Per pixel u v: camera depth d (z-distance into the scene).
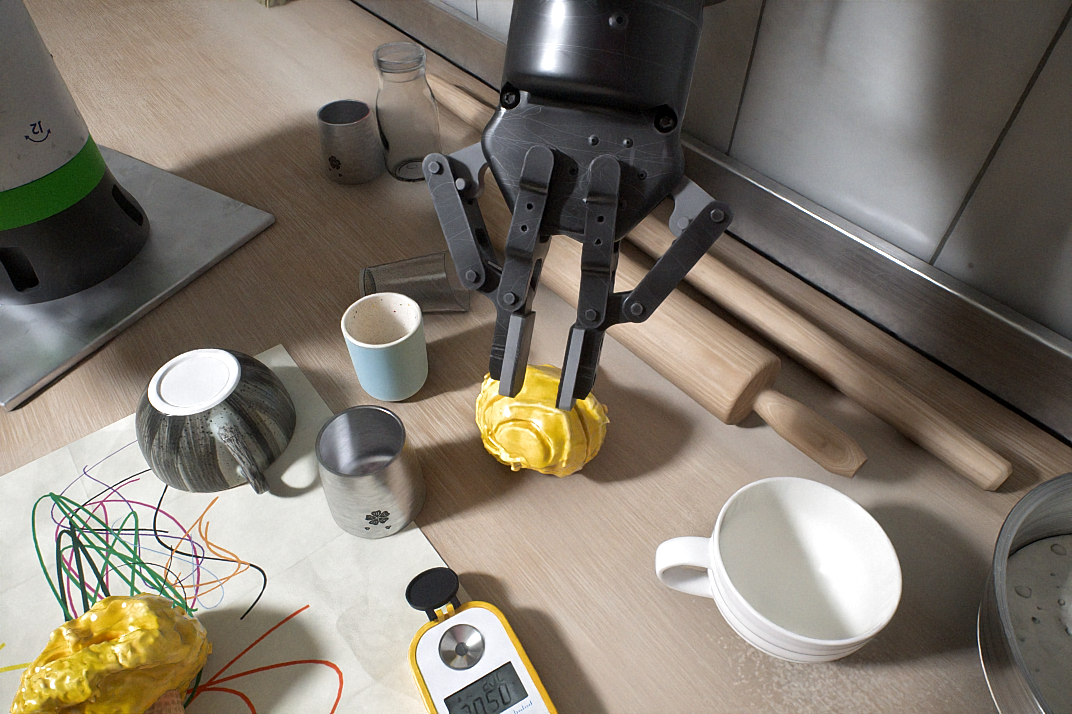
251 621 0.388
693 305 0.485
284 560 0.414
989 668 0.319
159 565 0.412
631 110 0.261
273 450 0.455
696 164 0.629
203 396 0.429
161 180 0.682
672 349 0.472
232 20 0.979
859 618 0.363
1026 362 0.471
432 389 0.507
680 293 0.497
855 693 0.362
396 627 0.386
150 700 0.320
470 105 0.748
